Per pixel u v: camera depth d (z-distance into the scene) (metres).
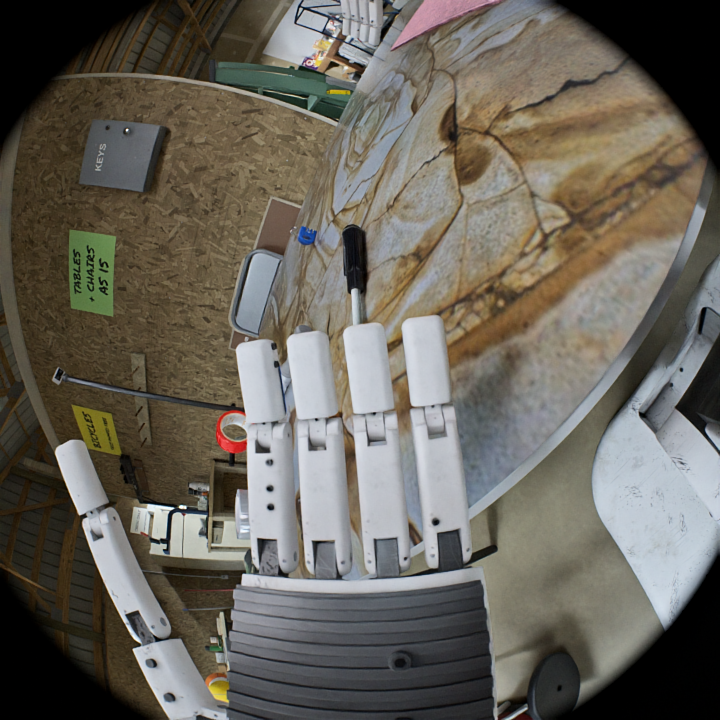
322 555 0.079
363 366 0.090
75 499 0.067
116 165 0.732
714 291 0.166
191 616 2.511
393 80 0.304
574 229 0.089
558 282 0.097
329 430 0.094
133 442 1.784
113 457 1.824
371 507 0.081
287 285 0.625
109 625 1.727
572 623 0.418
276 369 0.099
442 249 0.169
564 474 0.637
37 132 0.455
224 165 0.972
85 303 1.094
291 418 0.403
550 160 0.097
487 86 0.134
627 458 0.275
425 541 0.077
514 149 0.118
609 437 0.311
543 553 0.609
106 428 1.625
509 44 0.106
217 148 0.914
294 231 0.717
